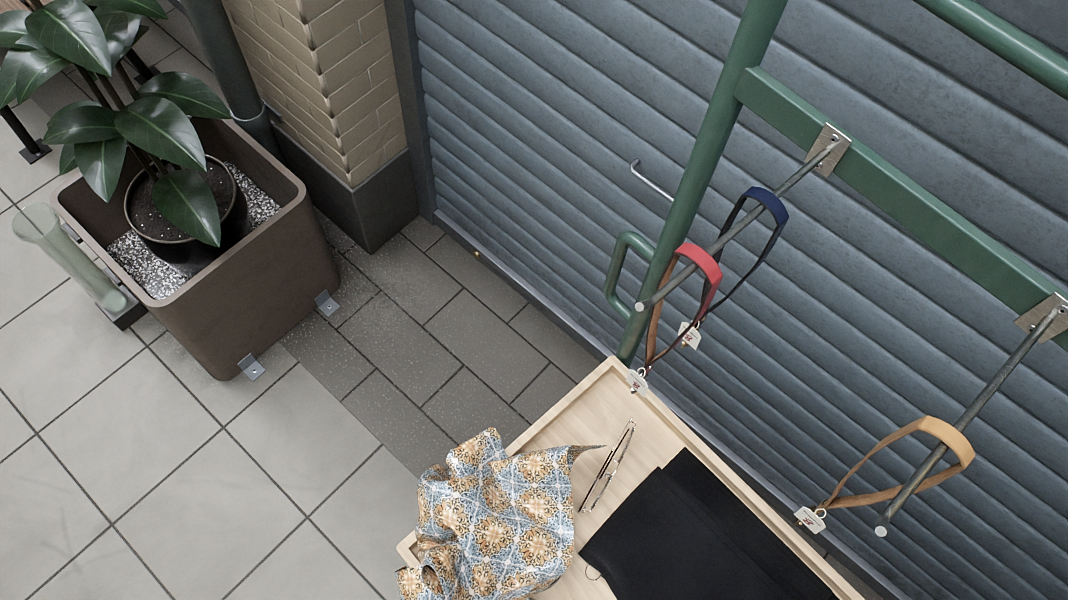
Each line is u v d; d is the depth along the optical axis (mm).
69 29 1134
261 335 1841
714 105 602
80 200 1668
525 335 1950
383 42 1527
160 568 1667
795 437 1503
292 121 1751
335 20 1383
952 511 1293
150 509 1723
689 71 1033
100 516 1713
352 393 1864
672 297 1474
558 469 930
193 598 1641
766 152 1034
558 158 1426
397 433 1821
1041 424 1019
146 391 1850
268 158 1668
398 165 1856
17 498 1725
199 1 1450
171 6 2441
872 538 1560
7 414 1813
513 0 1201
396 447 1806
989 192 835
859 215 992
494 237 1898
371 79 1572
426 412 1848
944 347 1044
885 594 1659
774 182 1062
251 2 1436
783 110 551
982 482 1184
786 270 1174
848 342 1184
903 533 1470
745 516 989
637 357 1788
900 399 1194
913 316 1045
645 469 1016
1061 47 685
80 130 1339
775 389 1440
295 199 1621
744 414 1591
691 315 1470
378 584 1665
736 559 962
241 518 1720
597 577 951
